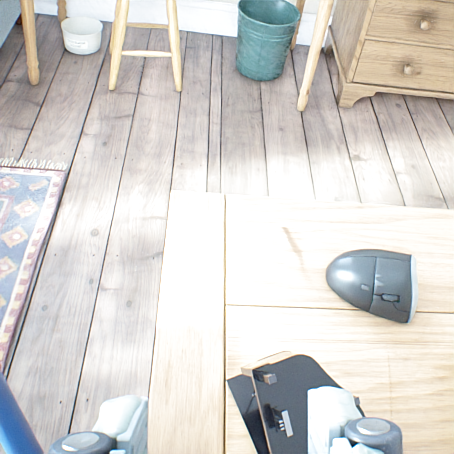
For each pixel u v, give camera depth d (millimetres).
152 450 533
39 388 1289
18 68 2170
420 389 629
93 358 1364
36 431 1220
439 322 702
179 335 627
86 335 1405
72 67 2236
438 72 2298
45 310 1436
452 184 2106
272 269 719
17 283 1472
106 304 1479
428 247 796
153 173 1872
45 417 1244
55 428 1231
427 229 823
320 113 2300
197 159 1961
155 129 2042
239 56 2374
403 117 2384
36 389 1286
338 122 2275
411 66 2269
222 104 2228
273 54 2315
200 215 765
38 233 1602
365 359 645
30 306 1437
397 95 2507
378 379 629
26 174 1761
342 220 806
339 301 700
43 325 1404
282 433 516
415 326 691
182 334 628
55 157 1848
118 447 148
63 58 2271
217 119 2150
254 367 527
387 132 2282
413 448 578
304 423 526
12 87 2078
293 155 2070
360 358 645
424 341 677
